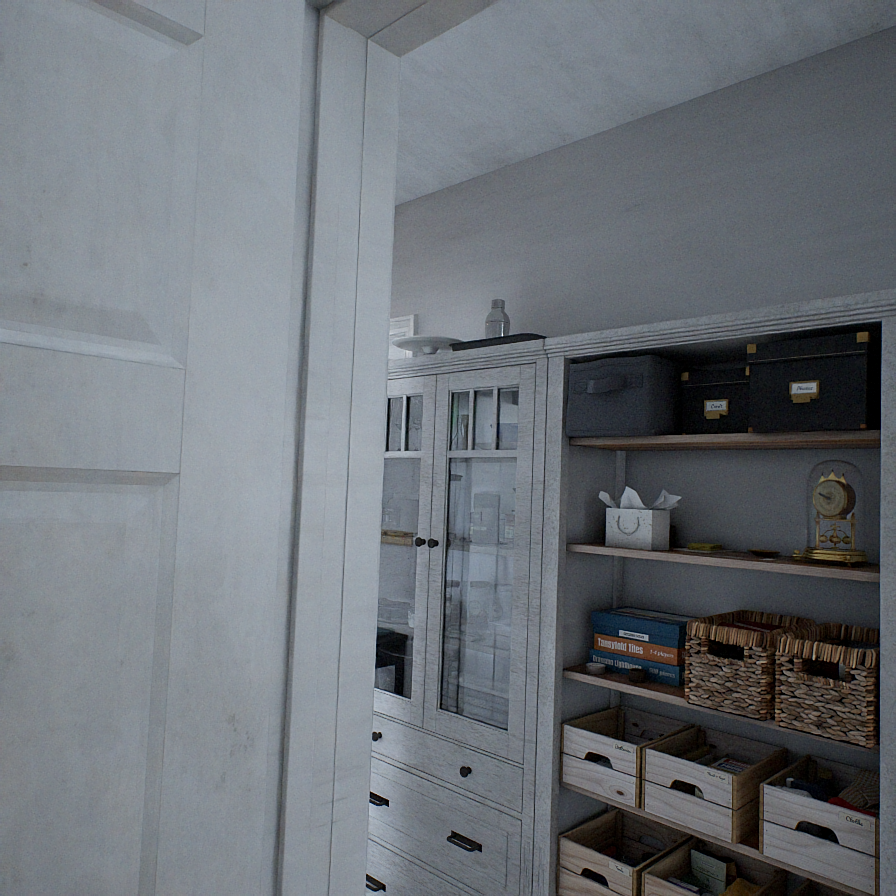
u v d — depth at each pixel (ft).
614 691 7.423
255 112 2.548
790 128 6.833
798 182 6.750
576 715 7.028
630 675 6.494
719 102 7.330
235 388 2.481
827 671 5.709
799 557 6.315
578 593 7.076
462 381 7.770
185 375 2.363
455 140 8.607
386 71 3.139
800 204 6.724
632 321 7.841
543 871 6.671
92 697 2.163
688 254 7.449
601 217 8.199
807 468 6.390
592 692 7.220
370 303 3.062
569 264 8.457
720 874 6.376
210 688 2.407
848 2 6.022
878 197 6.285
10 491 2.039
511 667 7.075
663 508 6.626
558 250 8.579
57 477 2.111
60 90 2.126
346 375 2.978
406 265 10.405
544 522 6.918
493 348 7.395
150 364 2.285
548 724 6.740
